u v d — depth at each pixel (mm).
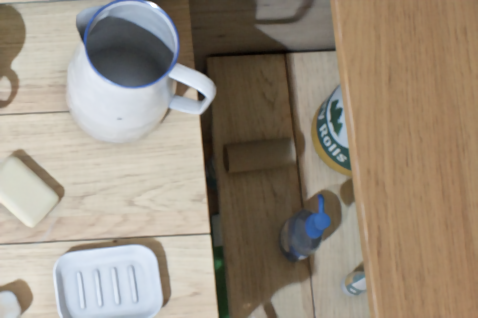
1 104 1424
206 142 2205
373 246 1158
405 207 1168
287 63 1774
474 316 1140
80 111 1348
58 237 1382
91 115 1329
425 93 1199
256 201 1718
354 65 1207
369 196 1171
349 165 1675
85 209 1391
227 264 1694
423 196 1171
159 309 1337
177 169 1403
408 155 1182
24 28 1450
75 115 1386
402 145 1185
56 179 1400
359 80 1203
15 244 1380
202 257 1376
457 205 1169
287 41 1740
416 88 1201
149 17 1292
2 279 1369
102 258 1366
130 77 1429
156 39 1365
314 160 1735
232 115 1753
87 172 1402
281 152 1694
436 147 1185
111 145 1411
